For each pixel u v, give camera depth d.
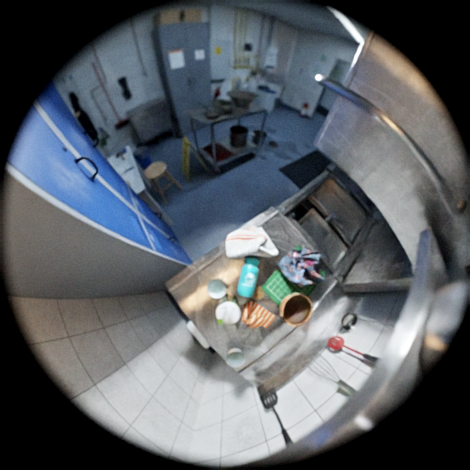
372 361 0.180
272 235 0.689
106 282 0.424
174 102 1.628
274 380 0.391
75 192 0.199
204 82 1.576
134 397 0.202
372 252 0.573
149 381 0.331
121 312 0.542
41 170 0.089
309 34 1.010
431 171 0.093
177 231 1.594
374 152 0.215
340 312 0.528
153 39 0.597
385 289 0.359
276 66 2.043
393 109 0.112
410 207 0.191
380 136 0.178
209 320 0.525
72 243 0.203
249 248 0.562
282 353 0.476
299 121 2.924
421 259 0.110
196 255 1.507
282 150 2.283
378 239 0.600
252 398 0.343
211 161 1.783
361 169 0.274
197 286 0.578
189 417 0.265
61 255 0.185
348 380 0.197
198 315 0.530
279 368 0.444
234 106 1.347
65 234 0.174
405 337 0.061
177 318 1.082
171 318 0.993
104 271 0.373
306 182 2.008
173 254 0.882
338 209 0.934
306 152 2.344
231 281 0.597
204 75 1.450
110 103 1.081
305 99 2.709
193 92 1.652
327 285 0.606
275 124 2.687
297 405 0.215
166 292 1.273
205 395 0.469
